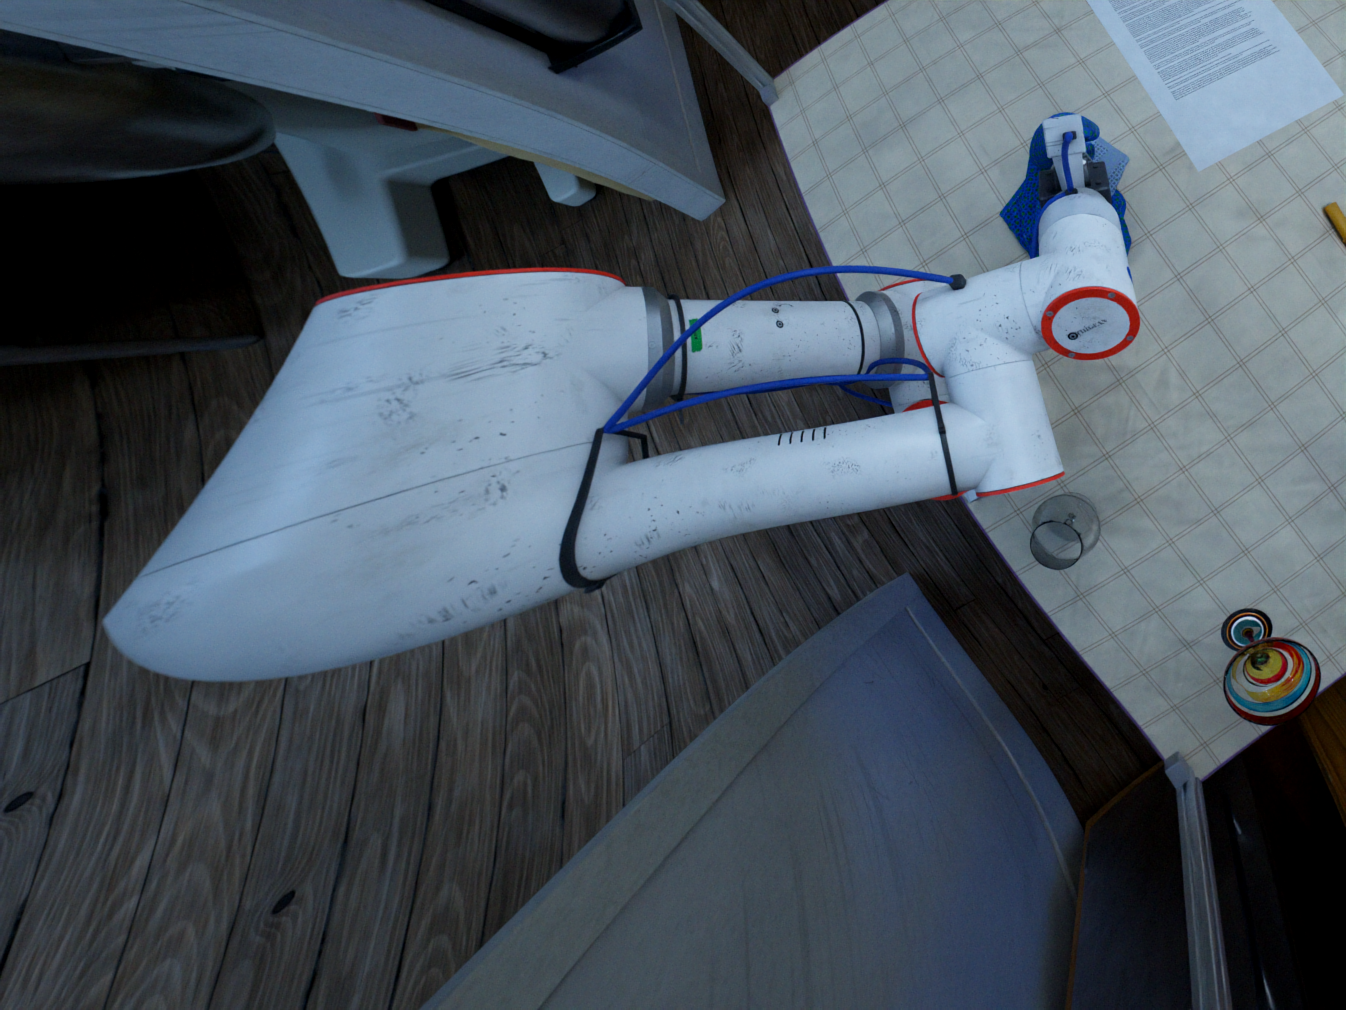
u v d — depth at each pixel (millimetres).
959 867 867
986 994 836
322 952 1173
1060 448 831
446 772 1222
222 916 1196
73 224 1595
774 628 1283
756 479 364
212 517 286
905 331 629
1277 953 710
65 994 1189
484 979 512
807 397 1490
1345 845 1092
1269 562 785
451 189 1643
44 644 1326
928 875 817
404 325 313
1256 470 827
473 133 976
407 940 1167
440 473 297
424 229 1540
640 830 583
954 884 848
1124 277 489
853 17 1857
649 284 1560
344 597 283
